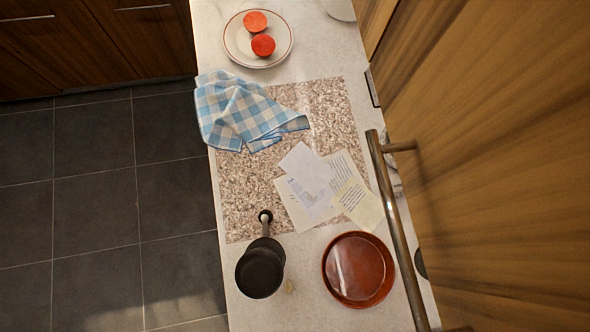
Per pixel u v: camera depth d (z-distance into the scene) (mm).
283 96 891
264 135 852
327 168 841
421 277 782
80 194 1682
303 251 783
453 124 242
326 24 964
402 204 828
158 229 1656
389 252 757
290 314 744
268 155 843
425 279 781
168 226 1662
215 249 1644
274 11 945
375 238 769
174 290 1582
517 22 174
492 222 218
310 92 899
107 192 1692
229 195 809
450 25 228
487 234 225
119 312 1544
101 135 1773
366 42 383
